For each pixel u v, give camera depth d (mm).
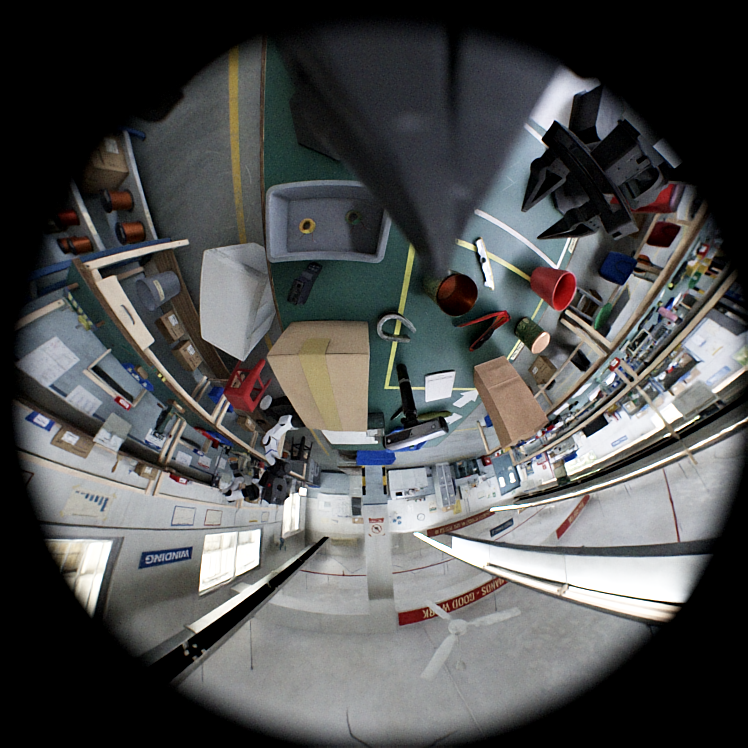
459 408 688
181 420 784
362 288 290
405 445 329
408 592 1245
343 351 256
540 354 1404
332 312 325
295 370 266
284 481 1234
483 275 258
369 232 201
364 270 261
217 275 361
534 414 291
